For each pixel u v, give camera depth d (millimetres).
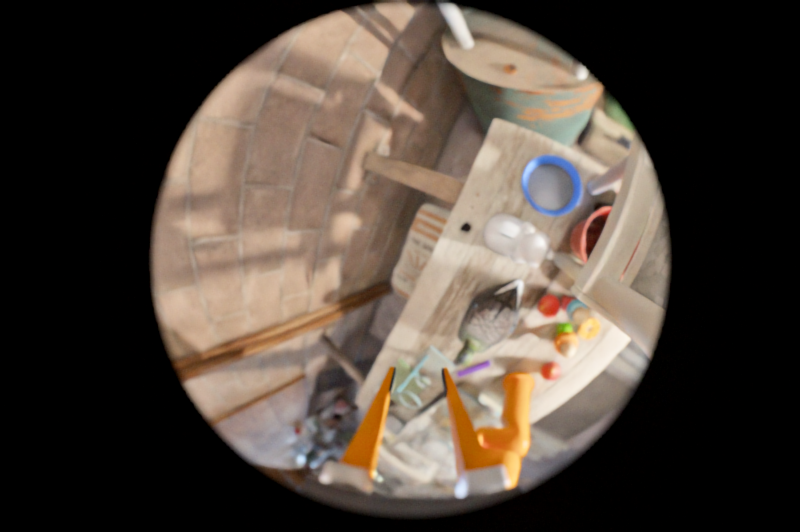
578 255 367
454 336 663
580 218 392
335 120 586
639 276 137
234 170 395
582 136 763
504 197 505
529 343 516
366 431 77
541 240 360
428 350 721
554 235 443
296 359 1200
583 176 362
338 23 284
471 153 1221
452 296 645
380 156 761
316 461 3569
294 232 728
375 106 675
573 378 427
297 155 558
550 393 474
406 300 1737
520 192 476
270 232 634
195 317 433
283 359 1055
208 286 465
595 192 339
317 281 1023
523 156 448
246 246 565
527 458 1185
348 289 1341
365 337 2162
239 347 650
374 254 1380
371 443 68
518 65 275
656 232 116
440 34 558
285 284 829
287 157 531
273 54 245
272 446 1425
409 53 565
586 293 191
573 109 299
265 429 1118
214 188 363
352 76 497
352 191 884
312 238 842
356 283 1379
